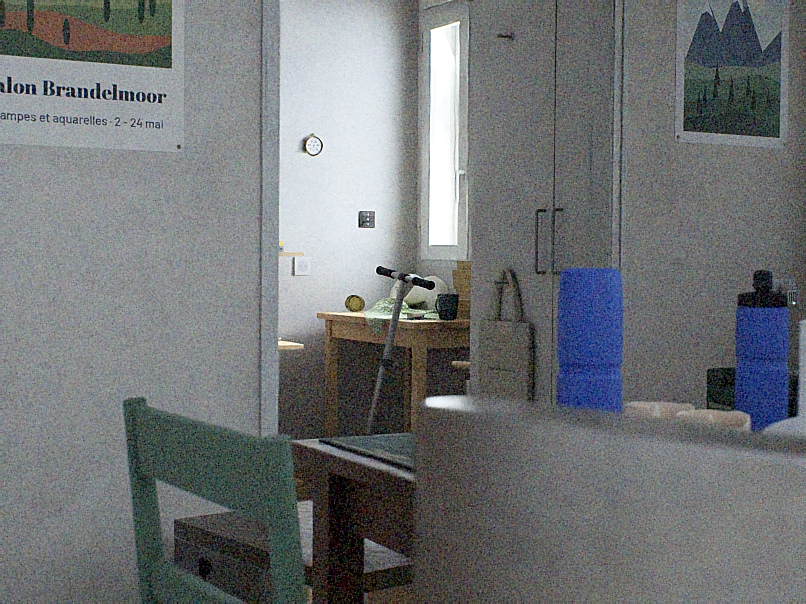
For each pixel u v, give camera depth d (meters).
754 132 3.623
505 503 0.546
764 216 3.654
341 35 5.878
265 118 2.893
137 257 2.773
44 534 2.697
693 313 3.539
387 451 1.670
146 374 2.792
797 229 3.719
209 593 1.264
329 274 5.890
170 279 2.811
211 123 2.844
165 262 2.804
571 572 0.519
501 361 4.276
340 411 5.942
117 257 2.752
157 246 2.794
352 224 5.938
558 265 4.033
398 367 6.082
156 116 2.781
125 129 2.749
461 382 5.754
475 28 4.455
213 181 2.851
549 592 0.528
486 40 4.393
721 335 3.591
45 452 2.692
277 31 2.906
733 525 0.461
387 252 6.032
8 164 2.635
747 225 3.624
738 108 3.590
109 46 2.726
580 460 0.514
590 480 0.510
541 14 4.102
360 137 5.943
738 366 1.797
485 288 4.413
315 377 5.874
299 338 5.828
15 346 2.655
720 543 0.465
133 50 2.751
